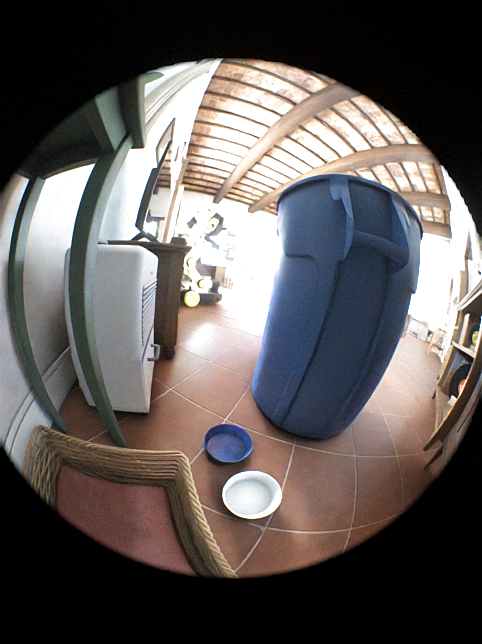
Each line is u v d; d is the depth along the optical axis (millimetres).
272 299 535
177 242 712
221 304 2466
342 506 123
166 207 1103
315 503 166
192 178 4084
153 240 701
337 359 332
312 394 377
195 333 1185
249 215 6314
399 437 279
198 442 371
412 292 238
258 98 705
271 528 116
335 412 355
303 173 2922
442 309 2582
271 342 506
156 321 695
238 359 917
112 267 267
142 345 363
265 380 519
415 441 199
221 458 325
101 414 229
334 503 144
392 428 348
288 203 387
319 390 365
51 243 235
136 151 495
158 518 97
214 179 4189
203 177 4078
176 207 2963
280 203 454
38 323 232
